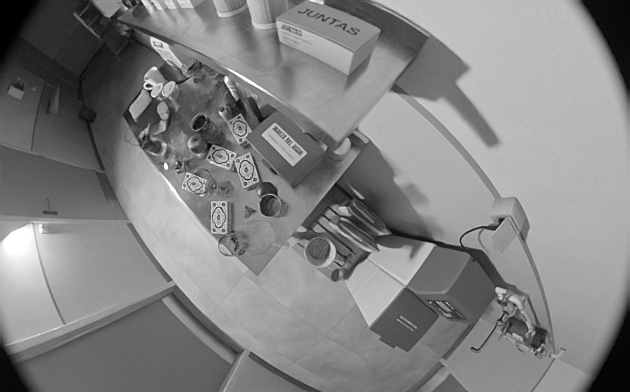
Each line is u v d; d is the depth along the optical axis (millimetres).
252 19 213
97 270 781
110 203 1386
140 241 1464
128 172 1579
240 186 648
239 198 644
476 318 484
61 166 832
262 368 1293
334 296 1455
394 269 915
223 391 831
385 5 179
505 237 271
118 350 550
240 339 1425
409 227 1022
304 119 211
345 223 992
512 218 256
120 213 1455
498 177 277
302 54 216
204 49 222
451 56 183
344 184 1314
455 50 169
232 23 227
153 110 688
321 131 209
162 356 805
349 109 207
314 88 210
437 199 563
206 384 855
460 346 1265
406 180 635
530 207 229
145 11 258
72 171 988
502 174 262
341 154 579
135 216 1535
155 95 635
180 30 231
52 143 743
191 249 1501
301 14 174
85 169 1223
